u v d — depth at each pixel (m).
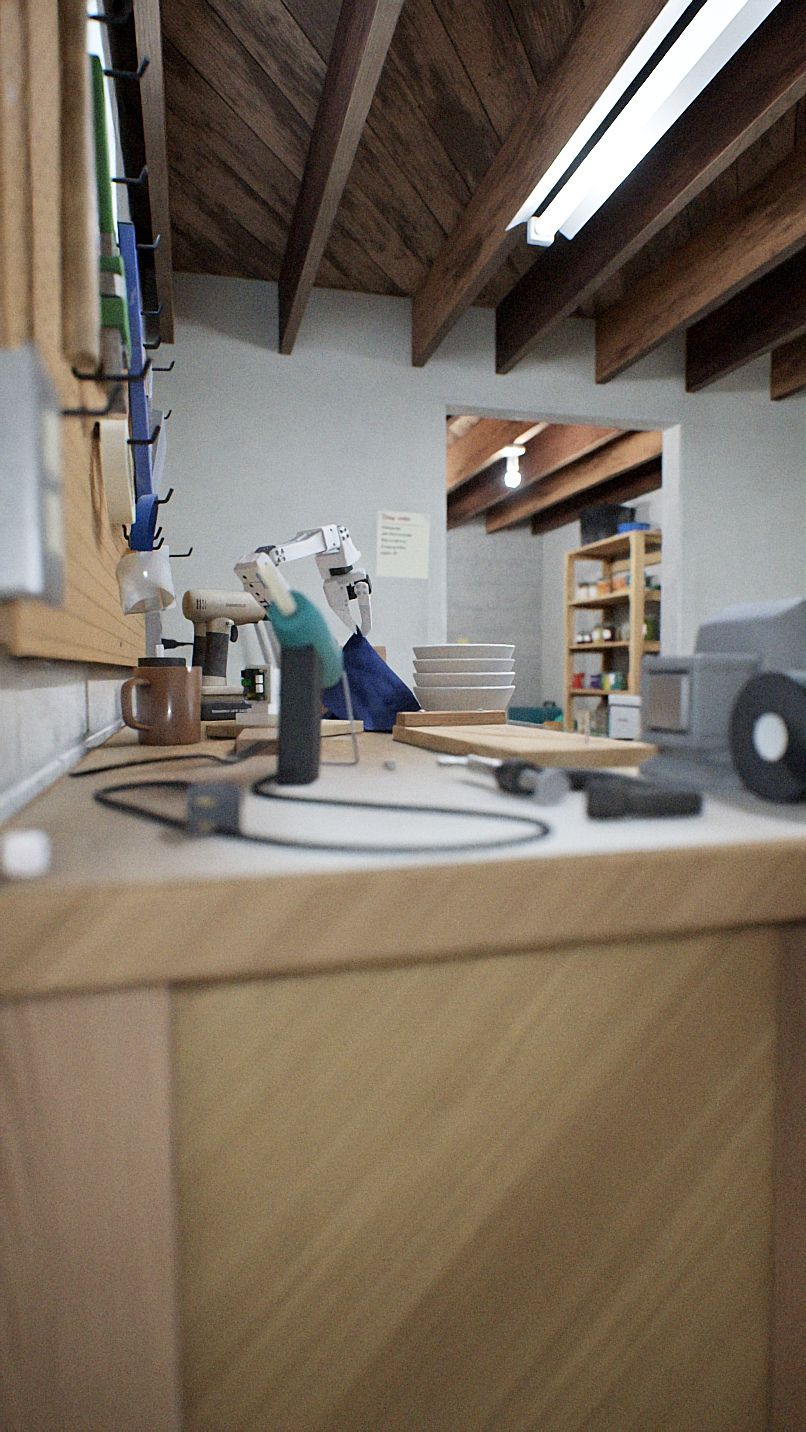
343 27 1.627
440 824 0.446
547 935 0.364
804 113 1.972
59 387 0.638
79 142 0.530
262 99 1.915
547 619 6.605
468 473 4.567
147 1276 0.366
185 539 2.778
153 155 1.738
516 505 5.934
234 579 2.827
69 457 0.686
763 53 1.615
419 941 0.349
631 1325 0.478
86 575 0.786
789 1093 0.481
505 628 6.638
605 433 3.866
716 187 2.272
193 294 2.746
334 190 1.868
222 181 2.234
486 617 6.591
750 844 0.398
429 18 1.679
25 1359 0.354
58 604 0.414
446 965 0.437
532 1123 0.455
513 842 0.388
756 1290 0.500
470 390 3.013
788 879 0.396
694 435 3.263
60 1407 0.359
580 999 0.459
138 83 1.861
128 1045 0.359
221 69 1.819
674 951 0.473
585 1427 0.473
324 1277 0.428
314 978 0.419
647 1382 0.483
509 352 2.900
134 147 2.086
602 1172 0.468
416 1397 0.445
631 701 4.288
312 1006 0.419
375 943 0.344
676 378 3.230
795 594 3.423
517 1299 0.458
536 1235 0.459
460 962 0.439
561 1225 0.463
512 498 6.004
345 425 2.900
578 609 5.489
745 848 0.391
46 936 0.310
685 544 3.276
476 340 3.010
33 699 0.636
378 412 2.928
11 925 0.307
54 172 0.634
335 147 1.735
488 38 1.734
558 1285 0.464
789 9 1.544
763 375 3.331
